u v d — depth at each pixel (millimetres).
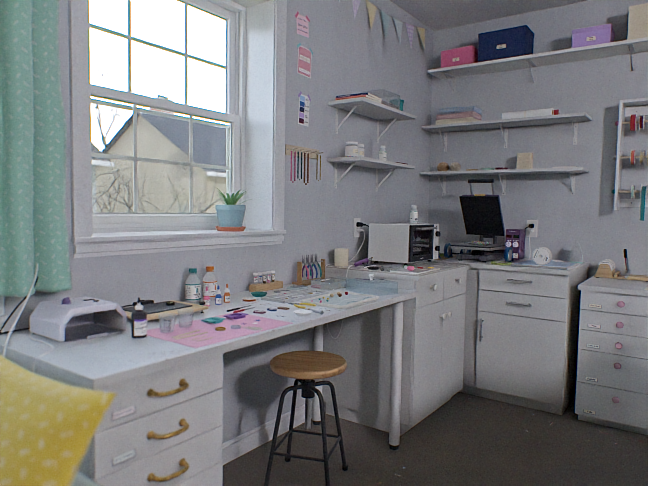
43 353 1296
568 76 3293
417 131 3670
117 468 1204
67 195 1661
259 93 2475
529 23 3415
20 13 1390
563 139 3326
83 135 1679
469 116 3472
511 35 3280
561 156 3337
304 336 2721
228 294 2046
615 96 3147
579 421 2816
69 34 1633
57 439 817
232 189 2518
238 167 2530
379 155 3001
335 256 2797
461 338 3027
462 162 3719
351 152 2742
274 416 2556
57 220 1542
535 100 3414
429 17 3534
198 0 2319
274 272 2418
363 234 3149
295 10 2524
